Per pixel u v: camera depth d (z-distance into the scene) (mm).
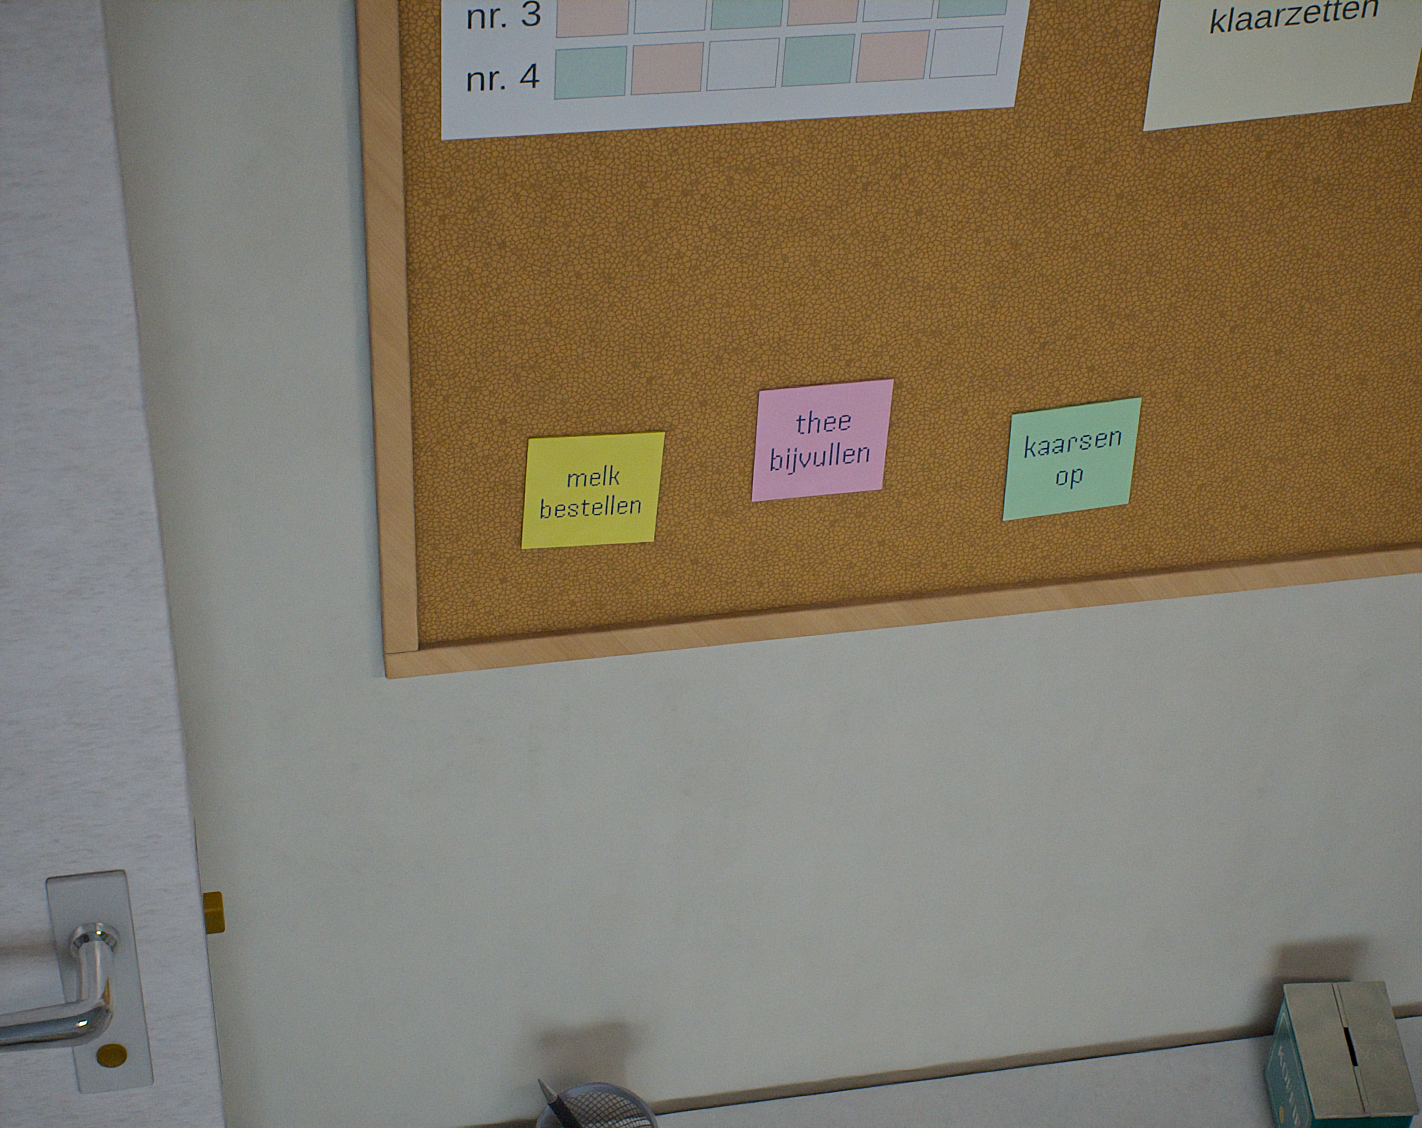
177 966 1585
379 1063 1933
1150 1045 2081
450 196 1461
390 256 1471
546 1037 1947
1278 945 2030
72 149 1227
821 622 1704
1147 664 1811
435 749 1743
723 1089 2022
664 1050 1980
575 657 1686
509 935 1870
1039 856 1916
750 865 1868
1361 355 1651
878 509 1661
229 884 1789
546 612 1666
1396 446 1704
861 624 1712
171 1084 1651
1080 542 1709
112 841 1511
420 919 1844
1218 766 1889
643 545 1645
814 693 1772
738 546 1660
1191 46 1483
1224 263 1586
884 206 1516
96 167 1236
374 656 1683
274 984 1859
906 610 1711
